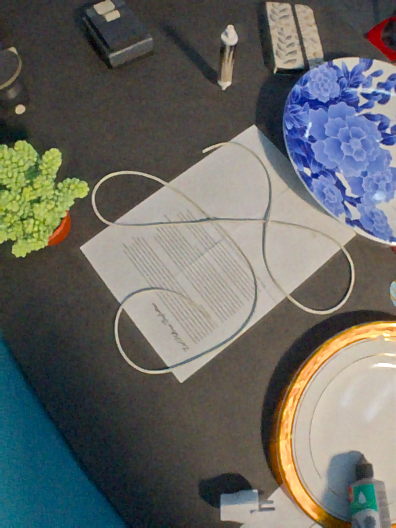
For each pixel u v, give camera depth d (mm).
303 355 416
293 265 444
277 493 374
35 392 424
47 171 370
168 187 469
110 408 399
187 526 364
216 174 474
